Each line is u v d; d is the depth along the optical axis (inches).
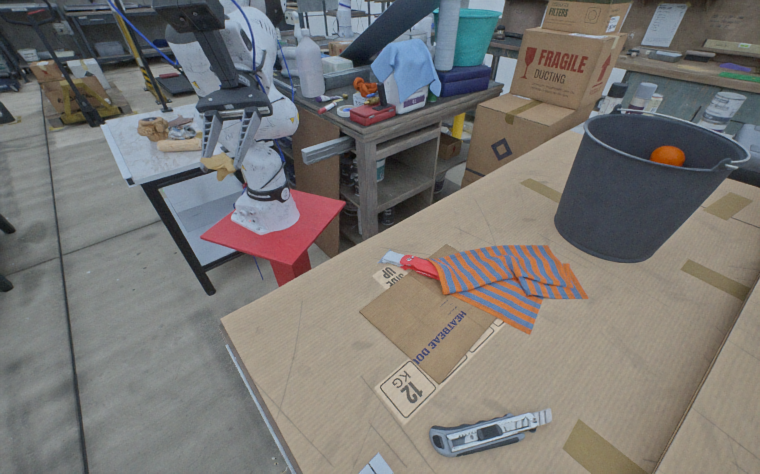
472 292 26.58
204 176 81.13
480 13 69.43
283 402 19.88
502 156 65.98
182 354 59.70
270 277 74.75
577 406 19.89
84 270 75.81
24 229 87.25
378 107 54.30
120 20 153.39
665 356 22.55
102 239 84.43
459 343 22.98
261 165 33.60
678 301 26.34
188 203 71.84
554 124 57.85
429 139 67.32
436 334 23.53
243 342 22.89
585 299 26.39
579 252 30.80
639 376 21.42
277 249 36.24
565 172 43.01
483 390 20.59
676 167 22.39
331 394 20.29
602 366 21.93
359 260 29.53
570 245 31.57
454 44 60.35
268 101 19.16
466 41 63.35
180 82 185.00
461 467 17.39
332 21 252.23
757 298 23.92
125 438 49.01
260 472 45.90
